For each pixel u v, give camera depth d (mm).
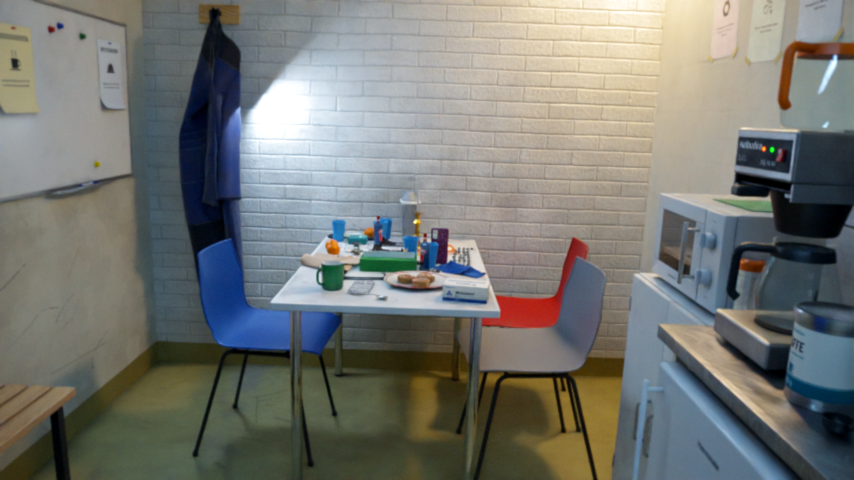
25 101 2164
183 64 3105
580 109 3121
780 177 1078
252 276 3310
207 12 3036
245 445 2568
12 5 2071
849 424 878
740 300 1520
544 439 2701
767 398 1013
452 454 2557
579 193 3202
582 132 3143
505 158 3173
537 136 3150
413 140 3162
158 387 3071
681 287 1792
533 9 3033
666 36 2998
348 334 3364
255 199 3231
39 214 2298
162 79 3120
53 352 2415
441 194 3213
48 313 2376
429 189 3209
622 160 3167
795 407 981
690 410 1175
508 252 3266
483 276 2488
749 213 1572
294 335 2127
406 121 3145
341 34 3068
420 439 2670
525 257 3270
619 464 2130
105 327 2821
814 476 805
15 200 2156
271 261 3293
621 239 3245
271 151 3182
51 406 1879
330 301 2089
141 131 3114
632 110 3119
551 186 3197
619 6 3024
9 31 2062
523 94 3111
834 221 1103
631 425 2026
